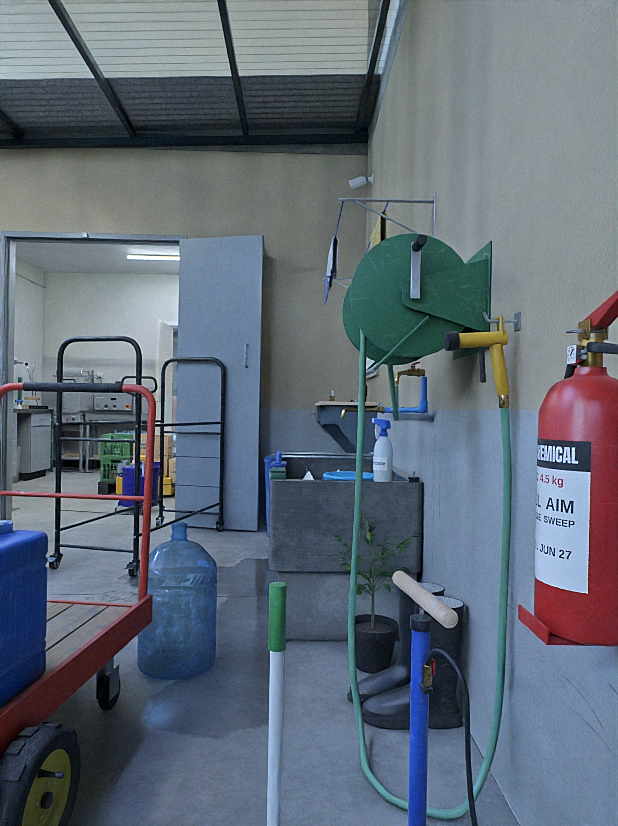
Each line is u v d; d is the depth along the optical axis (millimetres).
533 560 1215
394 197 3097
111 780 1379
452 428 1863
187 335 4326
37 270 8203
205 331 4292
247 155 4390
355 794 1346
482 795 1351
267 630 2339
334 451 4423
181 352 4339
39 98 3892
